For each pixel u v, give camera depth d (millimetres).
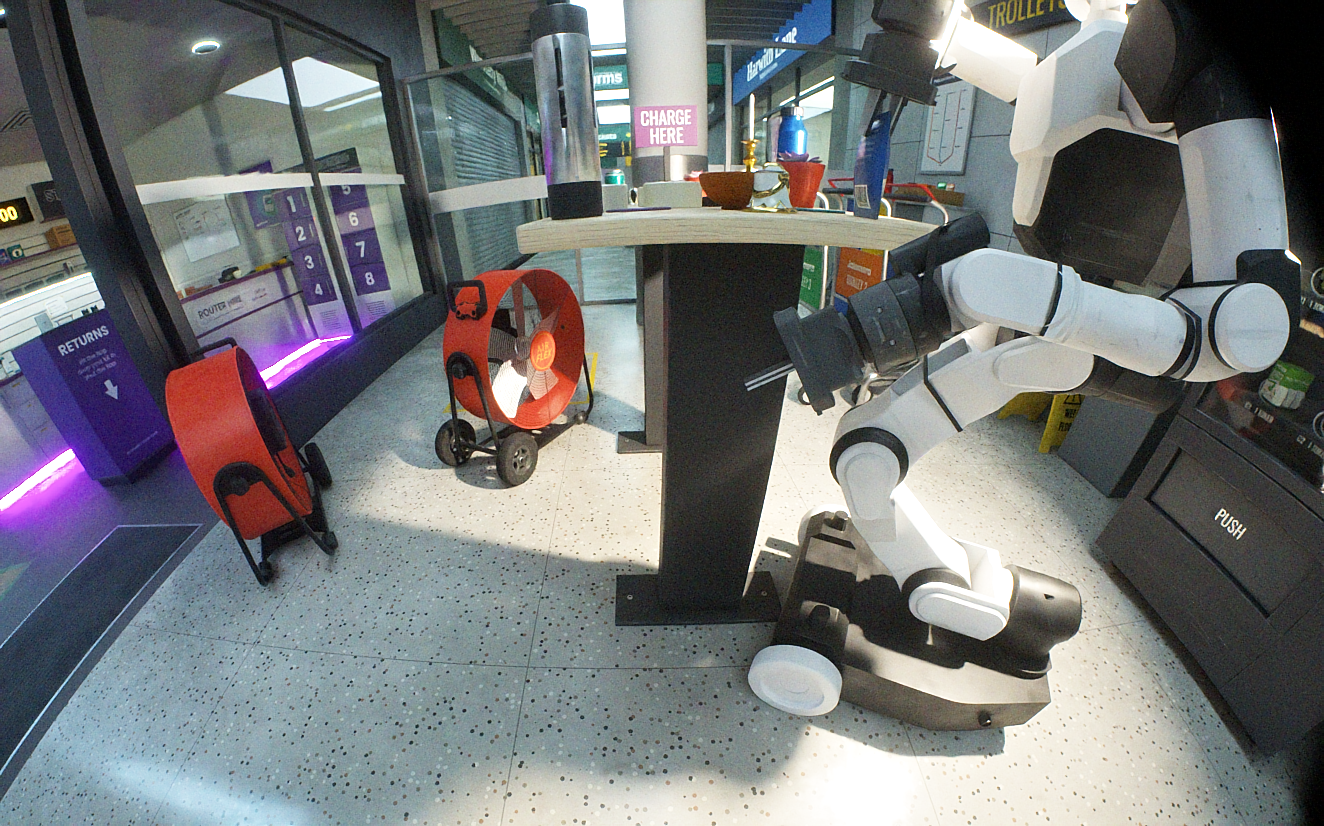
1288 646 427
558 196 487
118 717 941
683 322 684
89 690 1007
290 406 2106
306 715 979
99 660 1106
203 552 1546
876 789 740
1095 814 565
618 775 842
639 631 1132
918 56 323
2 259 1987
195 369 1076
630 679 1023
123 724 925
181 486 2039
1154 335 232
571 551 1395
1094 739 682
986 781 694
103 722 923
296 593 1330
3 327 2188
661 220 459
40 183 2154
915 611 793
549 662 1079
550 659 1086
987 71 404
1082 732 705
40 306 2485
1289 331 145
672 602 1134
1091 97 240
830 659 823
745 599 1161
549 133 441
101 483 2180
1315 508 382
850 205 2880
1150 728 648
